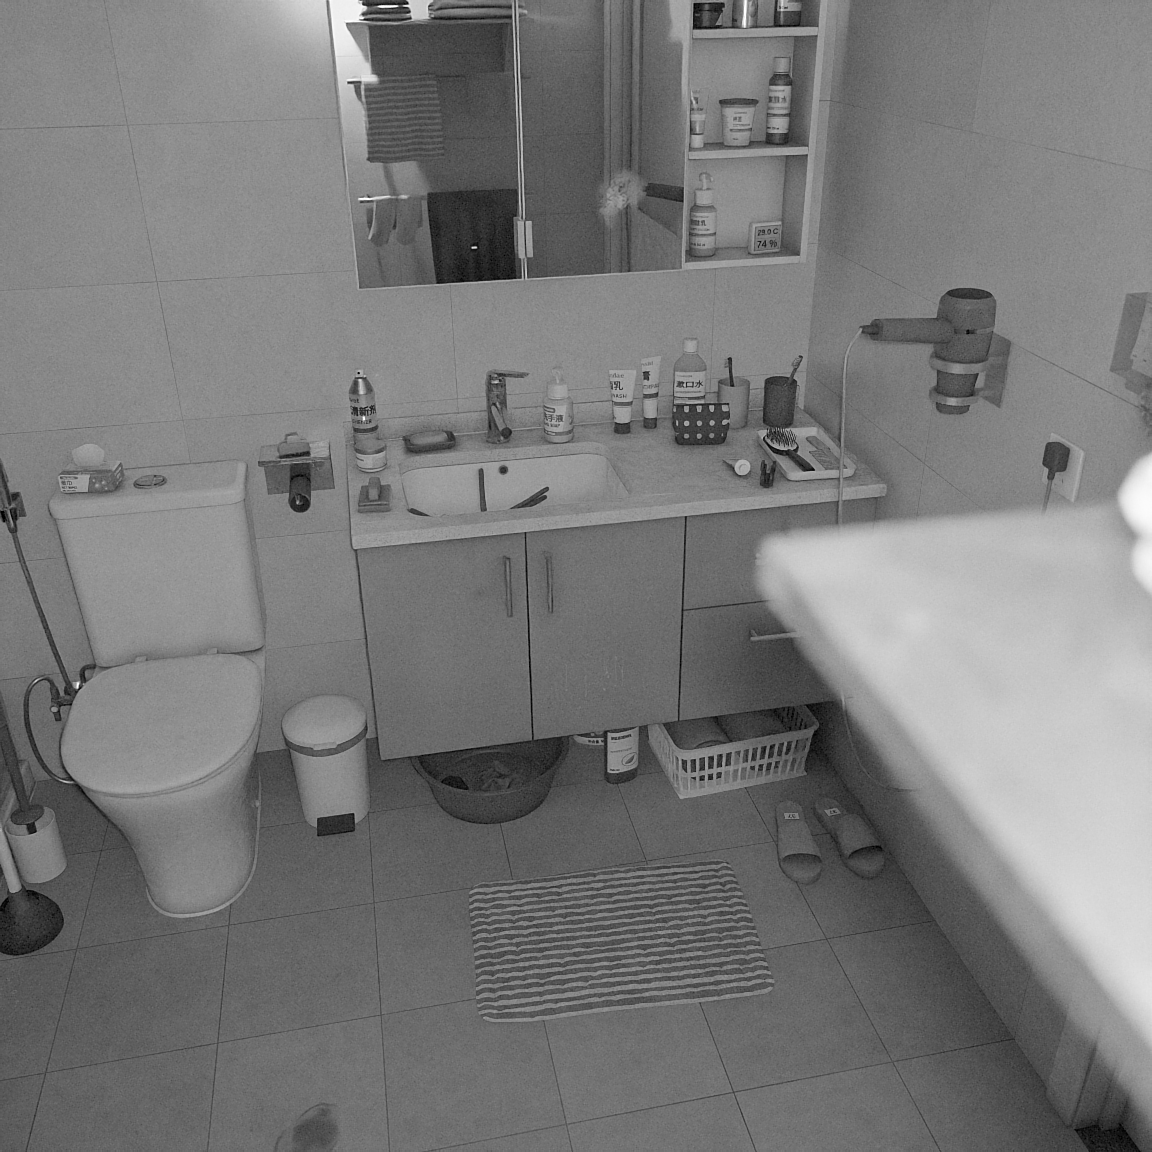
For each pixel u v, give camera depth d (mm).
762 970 2206
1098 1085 1861
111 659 2466
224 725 2200
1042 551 251
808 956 2249
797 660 2475
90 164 2186
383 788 2736
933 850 2305
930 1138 1894
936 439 2116
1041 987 1959
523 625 2293
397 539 2127
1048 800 175
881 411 2327
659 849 2531
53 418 2391
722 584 2345
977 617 225
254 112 2202
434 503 2500
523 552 2217
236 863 2385
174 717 2223
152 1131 1926
